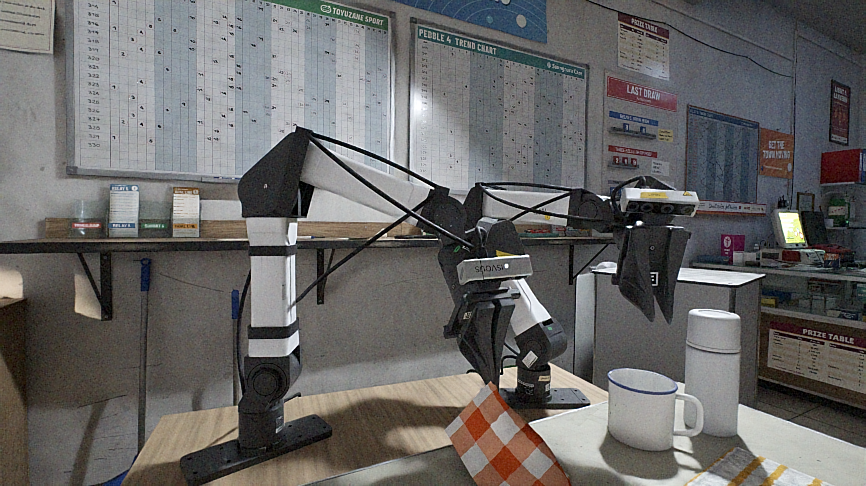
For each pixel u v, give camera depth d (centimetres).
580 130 241.6
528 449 45.4
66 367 137.3
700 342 57.2
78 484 139.8
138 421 136.8
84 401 139.9
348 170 48.7
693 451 52.5
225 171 156.1
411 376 197.8
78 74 134.7
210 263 156.3
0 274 128.8
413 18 189.1
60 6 133.1
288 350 55.4
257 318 55.1
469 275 45.9
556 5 231.8
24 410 130.3
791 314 241.0
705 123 301.7
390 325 191.7
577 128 240.5
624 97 259.5
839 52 407.3
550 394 74.0
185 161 149.9
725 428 55.7
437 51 196.1
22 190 130.5
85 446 140.4
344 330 181.6
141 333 141.2
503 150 216.2
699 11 295.0
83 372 139.5
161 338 149.7
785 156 358.6
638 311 136.9
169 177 147.4
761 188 344.4
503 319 49.6
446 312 205.6
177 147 148.5
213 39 152.5
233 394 152.3
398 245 153.5
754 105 334.6
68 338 137.3
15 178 129.6
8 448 120.7
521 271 48.1
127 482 50.0
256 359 54.5
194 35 149.6
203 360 156.4
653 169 275.4
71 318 137.5
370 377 188.1
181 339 152.7
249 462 53.7
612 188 252.3
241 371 59.7
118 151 140.5
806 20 364.4
